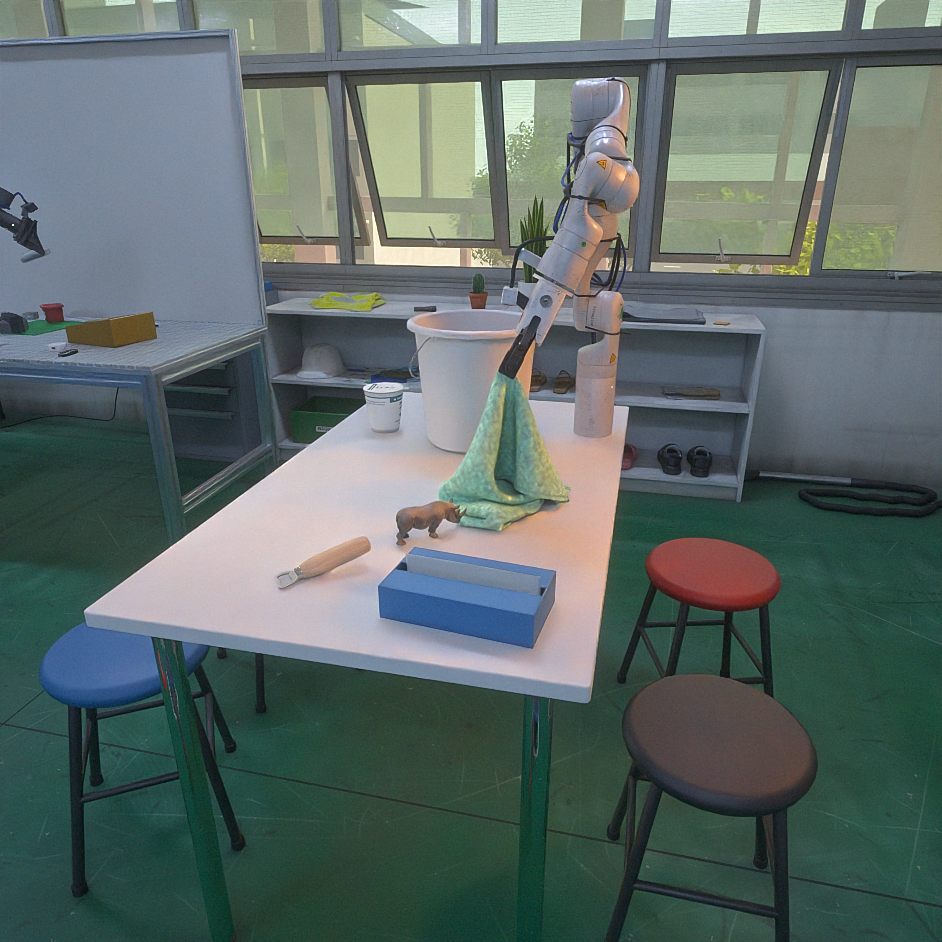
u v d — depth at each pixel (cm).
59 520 296.2
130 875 143.1
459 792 162.9
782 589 245.8
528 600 91.8
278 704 190.6
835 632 222.0
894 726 183.1
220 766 170.1
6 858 146.7
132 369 233.3
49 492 323.4
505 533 120.7
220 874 123.4
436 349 147.5
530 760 96.0
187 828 153.6
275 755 173.5
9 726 182.7
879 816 156.8
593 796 161.9
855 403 326.1
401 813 157.4
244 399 347.0
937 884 141.5
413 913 135.7
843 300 311.5
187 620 96.3
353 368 366.6
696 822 155.3
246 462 297.1
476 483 124.6
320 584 105.1
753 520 297.0
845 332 316.3
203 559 112.1
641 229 324.7
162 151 285.2
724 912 136.0
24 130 294.5
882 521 296.3
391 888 140.5
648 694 126.6
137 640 141.3
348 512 128.5
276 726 182.8
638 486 324.3
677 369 334.8
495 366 146.9
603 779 166.6
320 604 100.0
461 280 349.1
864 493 323.6
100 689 127.8
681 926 133.4
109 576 253.4
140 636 142.5
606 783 165.4
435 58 317.3
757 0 395.2
